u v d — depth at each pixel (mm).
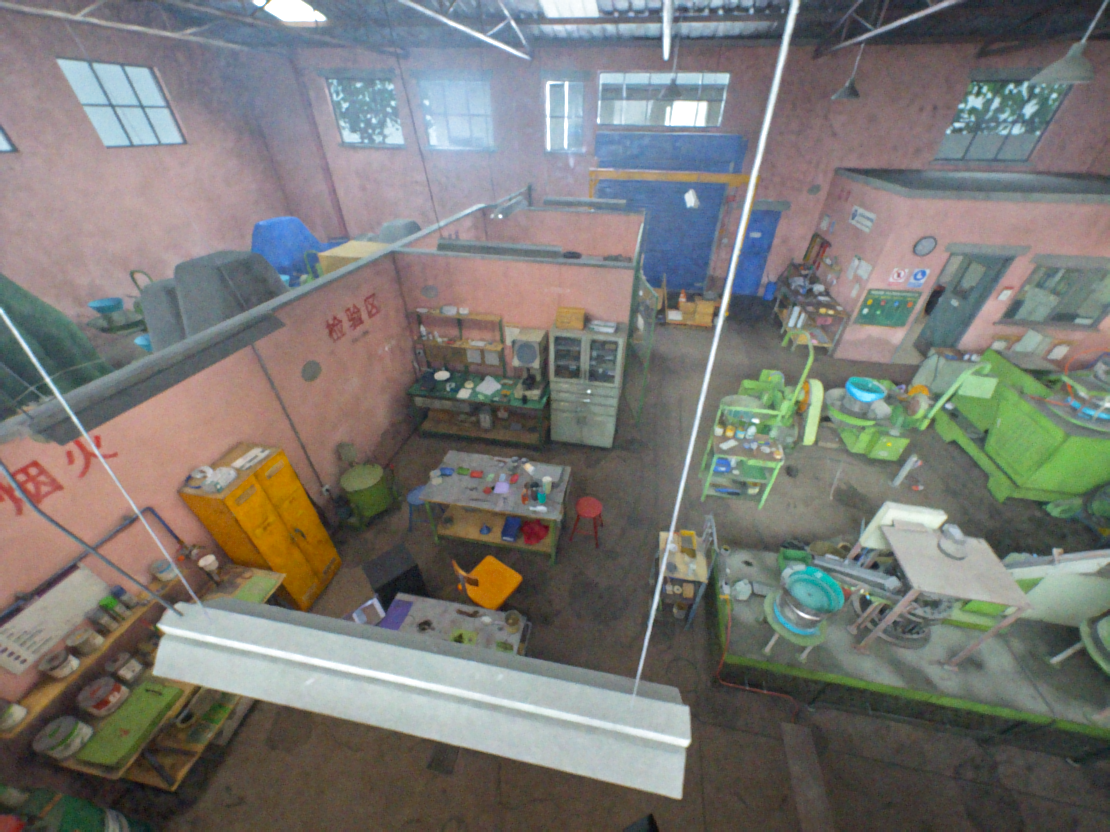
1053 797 2954
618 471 5559
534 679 897
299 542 3690
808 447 6027
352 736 3162
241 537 3206
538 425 6061
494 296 5240
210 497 2936
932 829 2806
